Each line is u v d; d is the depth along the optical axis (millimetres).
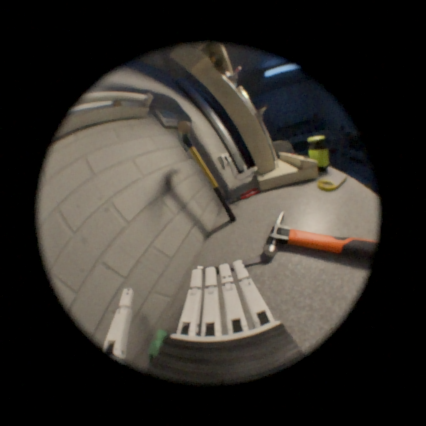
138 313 83
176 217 245
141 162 171
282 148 365
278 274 107
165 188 228
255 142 275
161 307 133
